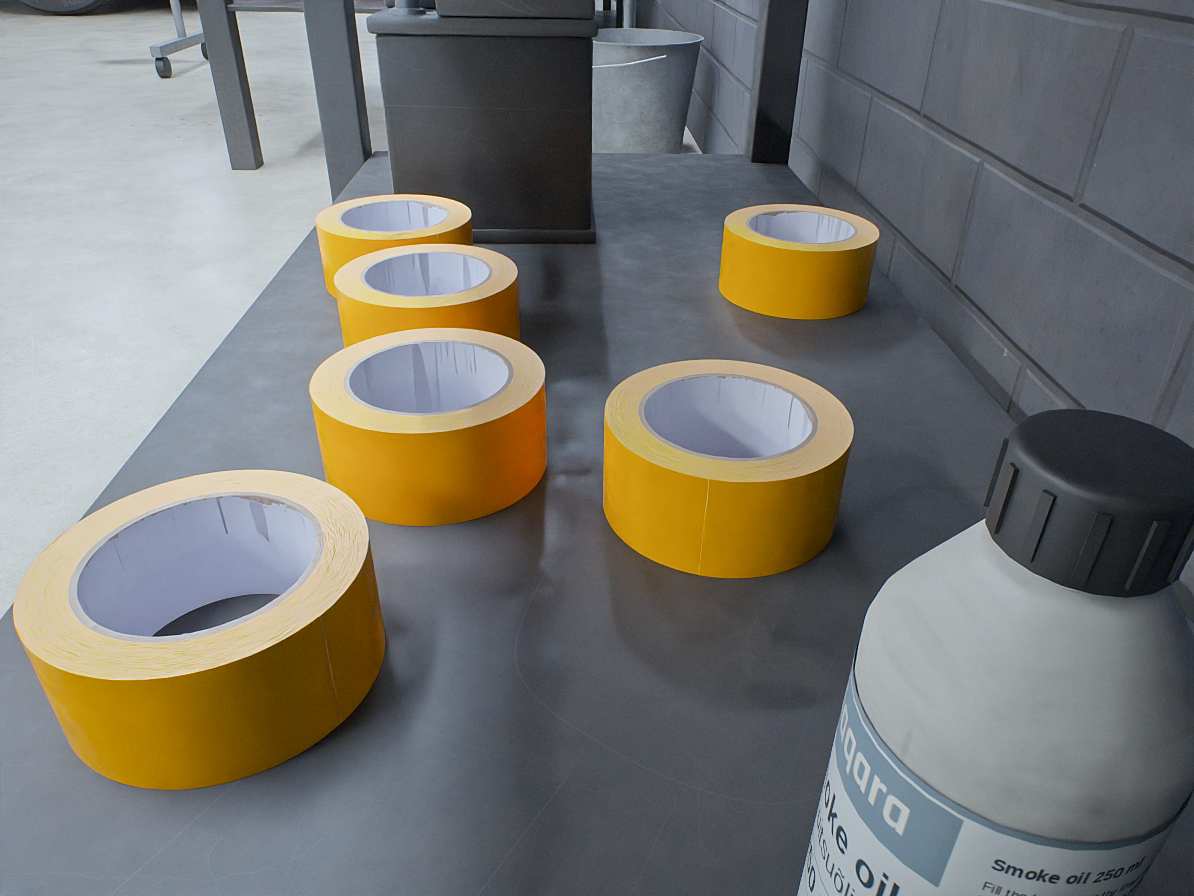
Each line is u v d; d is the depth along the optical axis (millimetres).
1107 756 137
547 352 559
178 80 2549
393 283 567
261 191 1573
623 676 322
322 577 291
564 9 647
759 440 435
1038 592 141
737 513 353
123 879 251
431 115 685
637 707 310
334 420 382
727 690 317
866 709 166
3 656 325
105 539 306
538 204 726
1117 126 467
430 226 616
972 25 633
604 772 286
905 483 437
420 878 253
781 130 985
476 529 397
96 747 272
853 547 391
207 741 268
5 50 2990
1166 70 429
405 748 293
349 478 396
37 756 287
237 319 1084
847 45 913
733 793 280
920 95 726
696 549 366
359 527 314
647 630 343
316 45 917
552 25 651
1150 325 442
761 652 334
